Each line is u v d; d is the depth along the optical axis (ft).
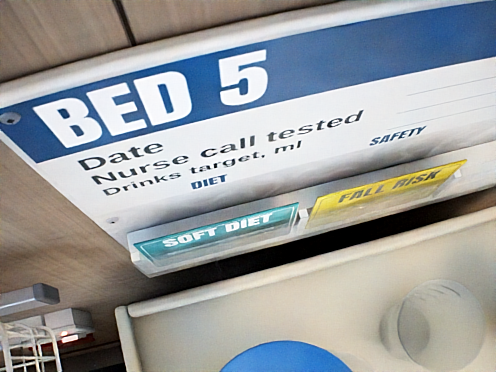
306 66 0.632
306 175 1.063
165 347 1.518
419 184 1.143
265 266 2.246
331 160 1.012
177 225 1.125
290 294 1.563
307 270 1.538
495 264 1.581
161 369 1.499
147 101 0.613
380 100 0.788
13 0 0.426
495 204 2.358
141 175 0.829
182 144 0.758
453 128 1.015
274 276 1.529
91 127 0.635
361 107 0.797
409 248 1.601
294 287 1.569
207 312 1.549
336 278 1.576
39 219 0.973
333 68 0.653
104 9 0.477
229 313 1.547
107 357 4.144
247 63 0.591
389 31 0.597
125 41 0.535
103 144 0.689
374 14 0.557
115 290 1.884
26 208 0.902
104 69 0.532
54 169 0.719
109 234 1.102
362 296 1.558
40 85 0.527
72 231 1.098
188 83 0.599
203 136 0.751
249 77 0.623
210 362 1.504
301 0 0.545
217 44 0.543
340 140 0.914
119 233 1.110
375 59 0.657
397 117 0.876
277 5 0.544
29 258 1.205
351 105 0.780
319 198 1.031
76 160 0.712
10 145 0.621
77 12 0.469
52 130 0.614
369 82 0.718
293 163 0.968
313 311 1.546
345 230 1.928
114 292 1.918
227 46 0.549
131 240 1.116
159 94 0.605
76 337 2.054
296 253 2.132
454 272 1.575
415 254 1.595
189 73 0.579
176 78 0.582
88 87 0.549
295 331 1.529
